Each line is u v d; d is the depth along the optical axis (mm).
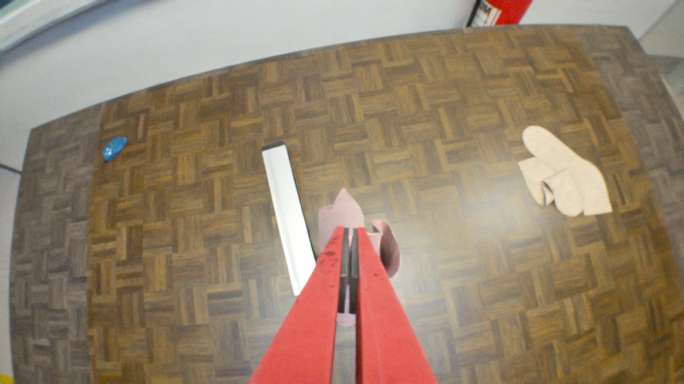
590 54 578
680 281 405
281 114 590
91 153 614
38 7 609
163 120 616
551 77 565
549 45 591
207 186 557
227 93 620
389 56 611
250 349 462
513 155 520
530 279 452
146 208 556
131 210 558
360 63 612
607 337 402
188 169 573
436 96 572
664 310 395
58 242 554
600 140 512
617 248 446
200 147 585
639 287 418
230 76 634
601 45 584
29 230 572
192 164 575
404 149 543
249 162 564
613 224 460
